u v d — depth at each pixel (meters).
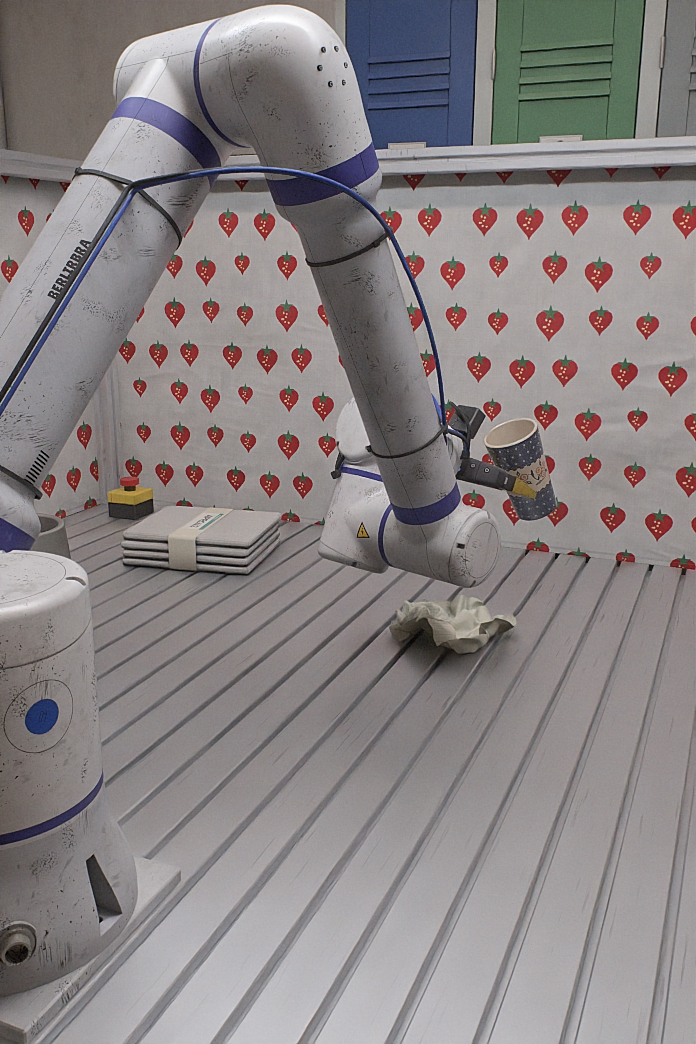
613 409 1.645
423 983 0.725
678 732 1.086
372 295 0.973
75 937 0.699
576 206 1.587
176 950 0.742
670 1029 0.667
